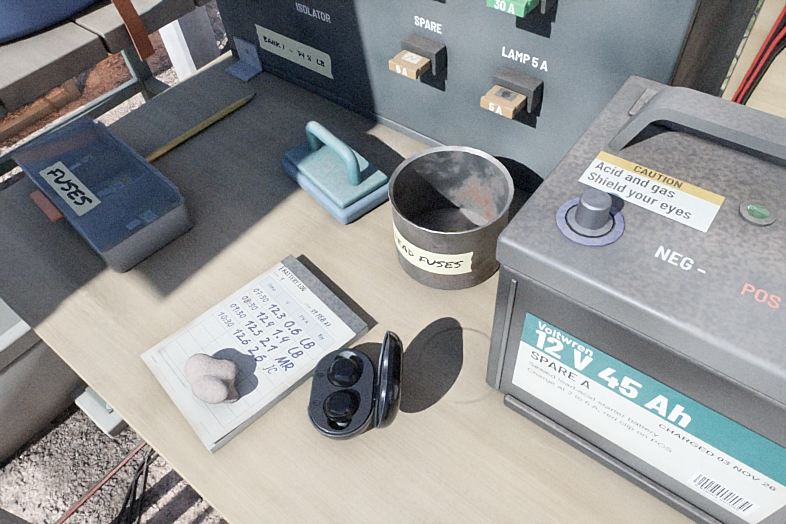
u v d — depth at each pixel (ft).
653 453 1.174
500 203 1.649
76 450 3.907
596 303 0.962
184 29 5.647
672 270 0.940
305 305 1.596
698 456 1.085
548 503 1.265
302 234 1.801
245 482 1.337
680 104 1.006
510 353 1.261
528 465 1.318
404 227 1.511
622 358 1.029
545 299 1.053
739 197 1.028
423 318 1.581
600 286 0.934
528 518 1.249
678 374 0.965
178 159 2.062
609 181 1.071
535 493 1.280
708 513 1.200
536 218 1.028
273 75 2.349
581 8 1.332
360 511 1.280
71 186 1.811
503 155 1.806
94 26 2.824
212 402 1.374
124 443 3.915
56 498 3.715
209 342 1.541
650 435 1.137
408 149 2.015
